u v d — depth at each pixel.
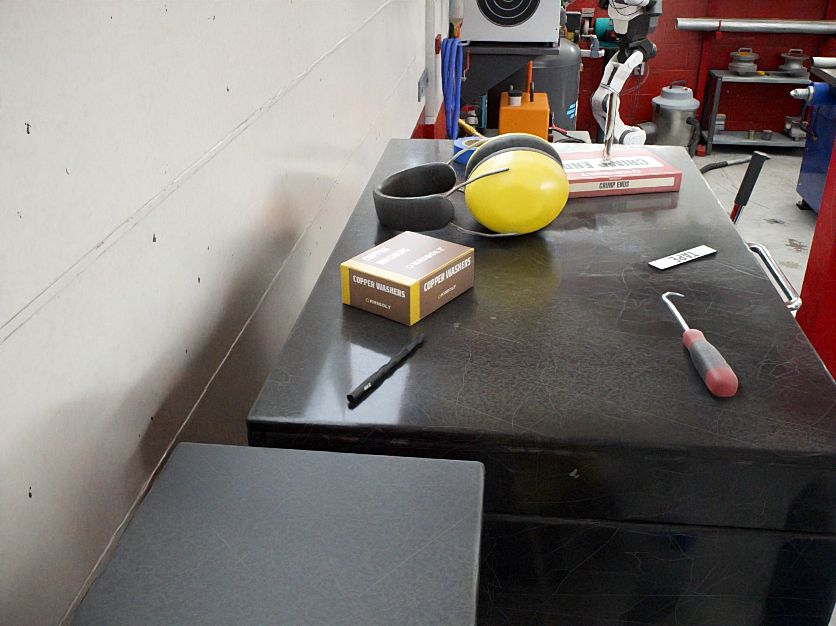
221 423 0.831
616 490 0.519
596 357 0.593
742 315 0.650
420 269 0.646
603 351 0.600
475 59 3.305
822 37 6.304
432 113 2.743
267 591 0.329
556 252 0.765
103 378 0.575
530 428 0.515
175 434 0.711
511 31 3.176
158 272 0.660
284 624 0.314
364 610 0.320
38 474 0.496
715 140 6.475
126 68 0.586
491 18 3.162
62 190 0.509
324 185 1.257
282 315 1.048
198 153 0.734
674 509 0.521
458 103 2.773
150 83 0.628
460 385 0.560
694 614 0.559
